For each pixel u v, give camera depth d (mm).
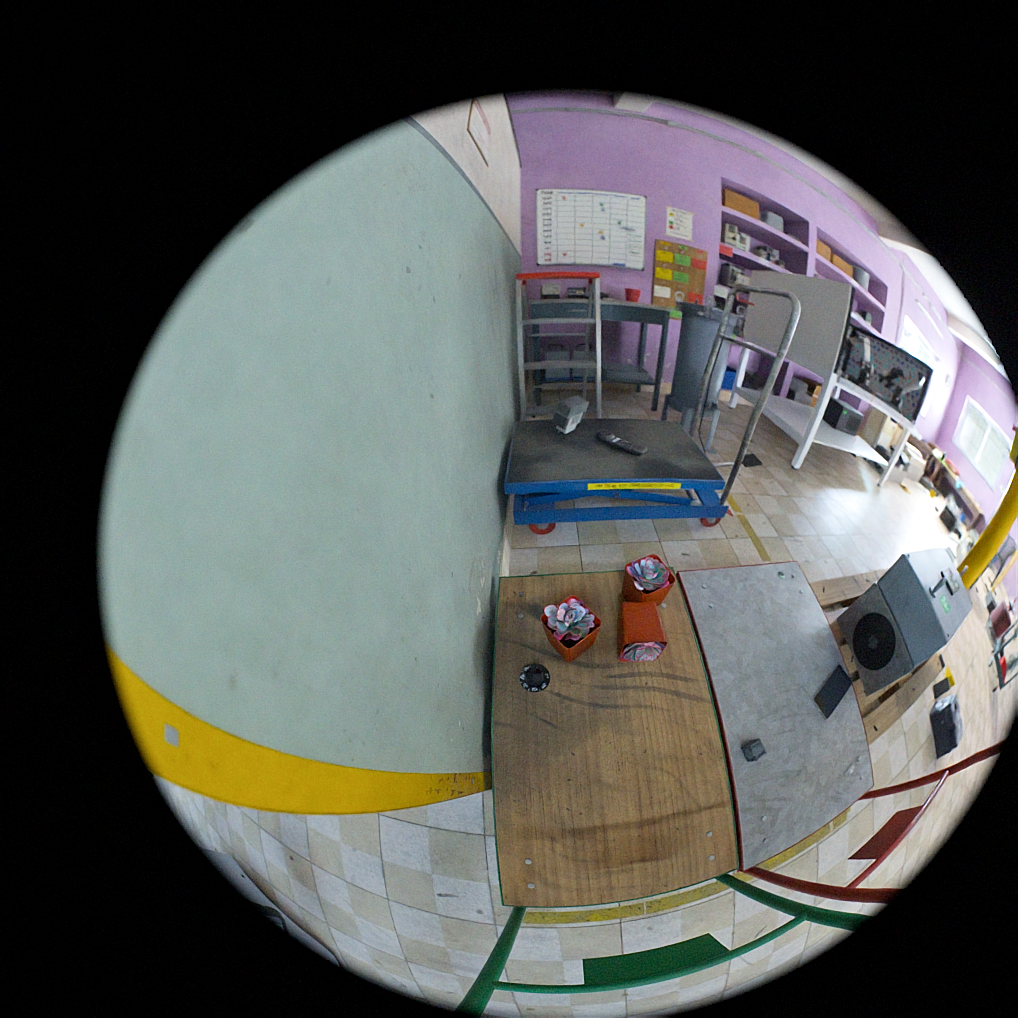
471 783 370
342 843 340
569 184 784
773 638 607
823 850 281
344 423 174
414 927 194
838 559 1014
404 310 222
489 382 725
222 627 67
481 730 492
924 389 724
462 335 446
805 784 357
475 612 565
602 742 483
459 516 497
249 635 86
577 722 510
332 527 172
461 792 322
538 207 952
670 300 1591
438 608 380
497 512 859
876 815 267
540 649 613
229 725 52
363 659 196
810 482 1435
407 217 131
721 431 1779
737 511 1200
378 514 240
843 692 471
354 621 193
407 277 200
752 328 1485
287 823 301
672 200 843
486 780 447
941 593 315
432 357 330
